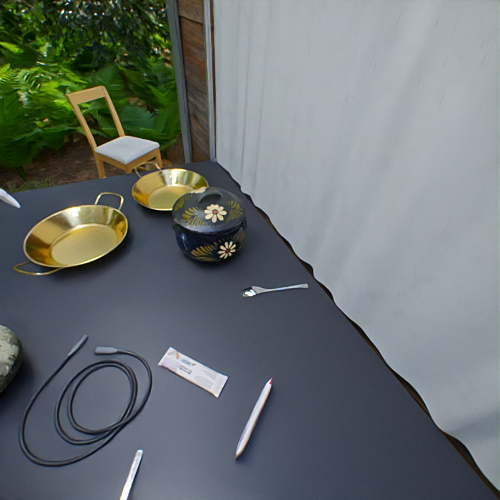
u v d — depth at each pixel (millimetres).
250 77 813
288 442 512
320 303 741
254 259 844
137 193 996
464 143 374
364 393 581
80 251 826
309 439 517
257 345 645
